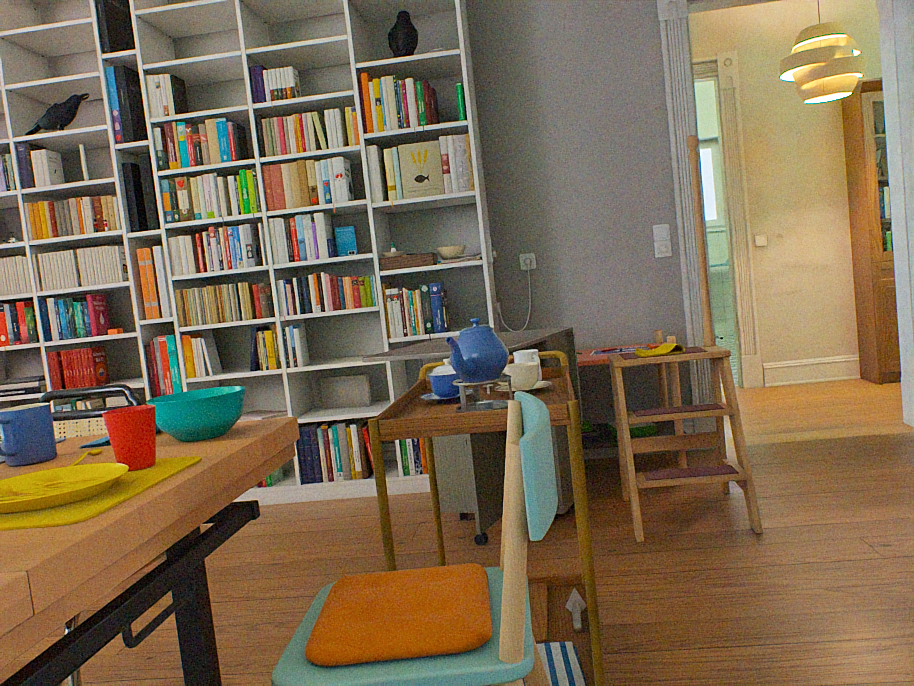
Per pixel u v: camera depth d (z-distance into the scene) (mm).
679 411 3013
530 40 4039
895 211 4073
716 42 5646
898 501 2985
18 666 2373
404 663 901
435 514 2274
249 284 3907
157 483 1091
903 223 3997
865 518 2842
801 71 4753
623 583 2497
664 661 1982
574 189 4085
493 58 4067
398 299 3824
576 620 1975
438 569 1116
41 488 1091
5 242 4435
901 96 3825
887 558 2466
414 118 3733
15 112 3973
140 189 4006
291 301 3874
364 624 960
